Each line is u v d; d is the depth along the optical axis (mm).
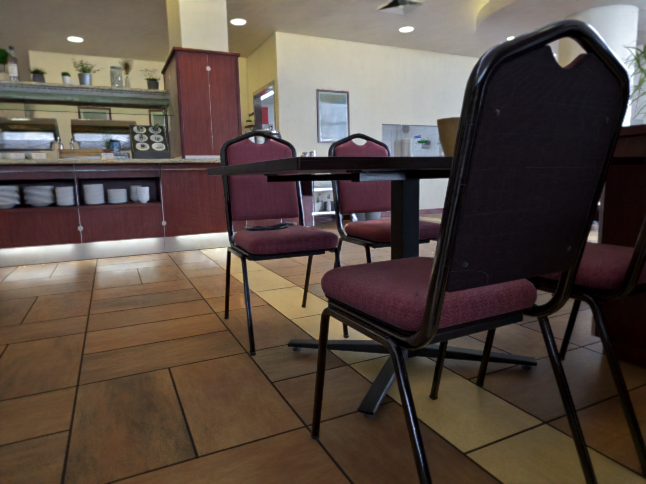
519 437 1183
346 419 1290
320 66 6658
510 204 754
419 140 12223
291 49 6429
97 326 2167
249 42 6776
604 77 755
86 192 3896
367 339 1915
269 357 1747
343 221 6917
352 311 1005
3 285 3084
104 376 1609
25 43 6583
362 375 1573
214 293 2742
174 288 2890
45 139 4256
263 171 1119
